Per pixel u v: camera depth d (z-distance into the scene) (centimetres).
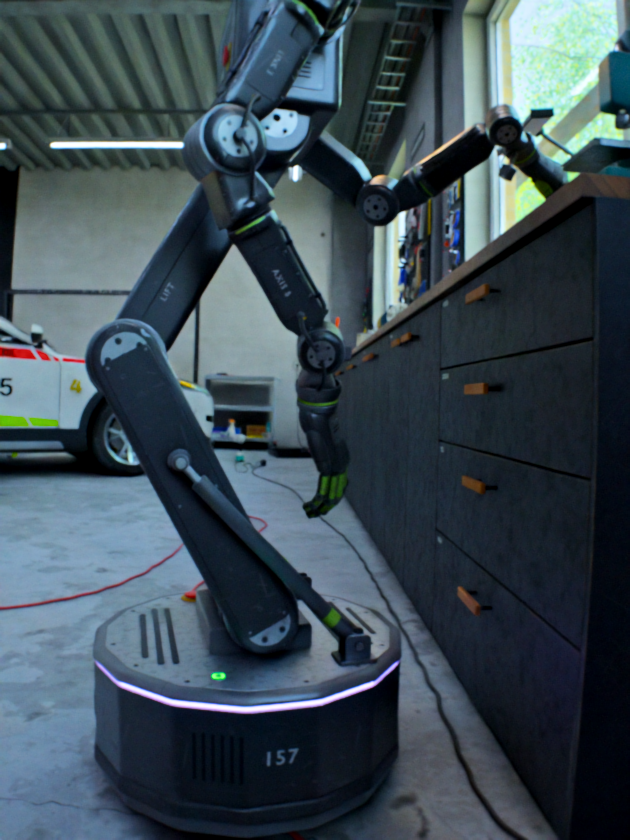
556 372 95.1
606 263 81.9
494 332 125.3
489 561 124.1
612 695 81.6
